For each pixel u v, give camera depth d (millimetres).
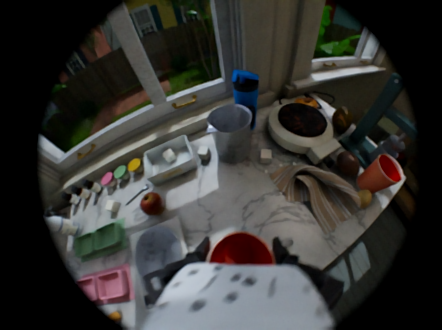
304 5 263
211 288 66
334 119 399
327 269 825
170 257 255
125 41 234
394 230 832
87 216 344
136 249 266
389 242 794
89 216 343
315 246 253
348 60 560
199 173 389
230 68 414
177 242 271
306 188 322
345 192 261
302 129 342
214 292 62
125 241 295
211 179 374
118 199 369
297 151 361
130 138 445
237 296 59
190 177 385
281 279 72
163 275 93
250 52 348
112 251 281
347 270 783
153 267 244
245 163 390
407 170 803
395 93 197
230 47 358
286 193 324
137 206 351
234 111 354
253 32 302
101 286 216
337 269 807
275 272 81
